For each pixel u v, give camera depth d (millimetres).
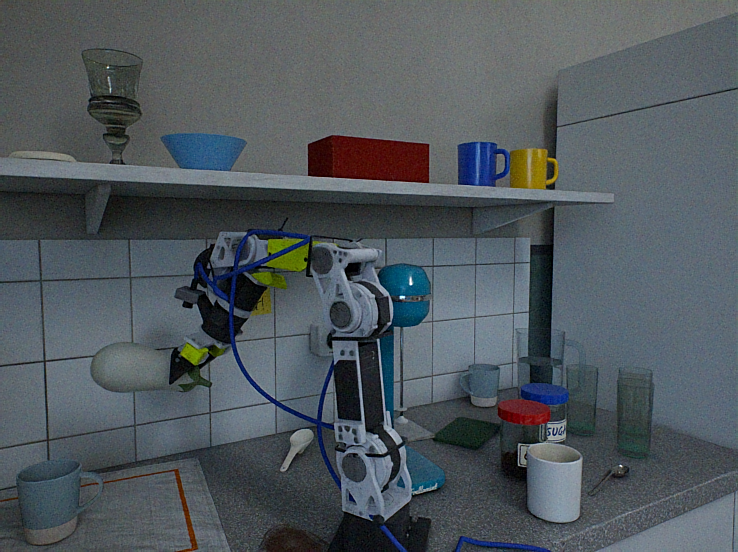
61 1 949
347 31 1224
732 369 1149
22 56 926
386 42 1276
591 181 1417
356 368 711
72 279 977
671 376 1259
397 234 1328
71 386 988
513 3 1464
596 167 1403
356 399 712
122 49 1000
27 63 930
